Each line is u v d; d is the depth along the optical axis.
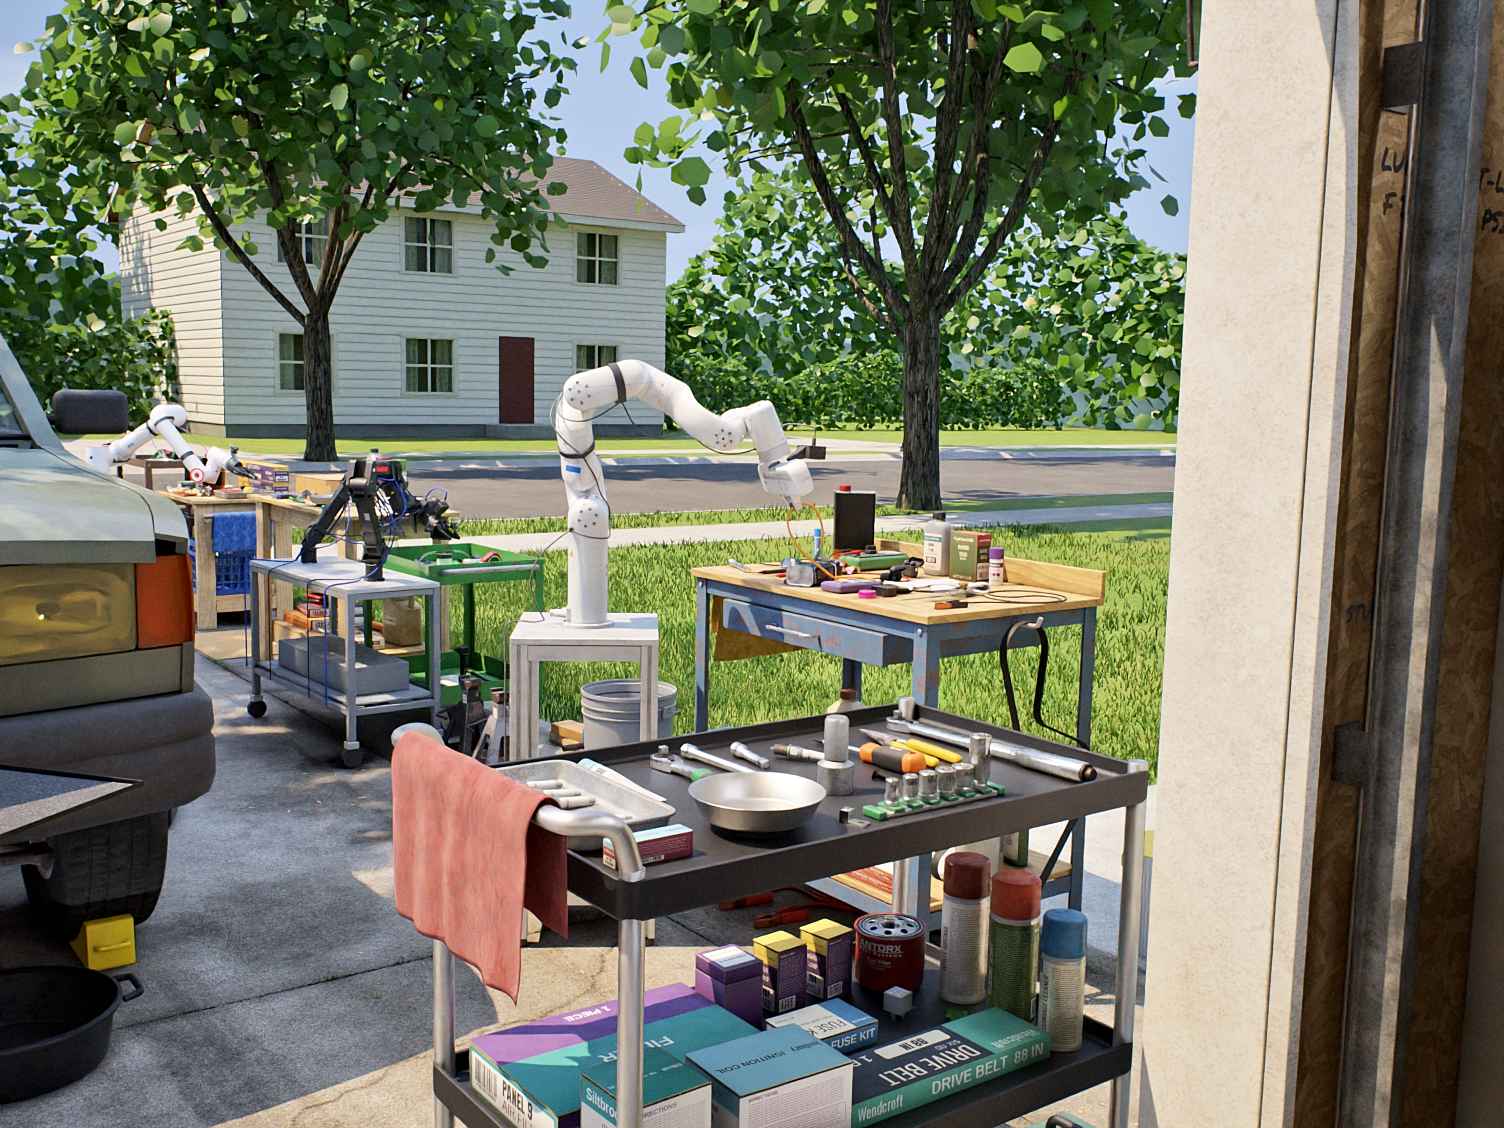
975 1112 1.643
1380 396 1.523
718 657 3.814
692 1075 1.492
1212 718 1.561
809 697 6.199
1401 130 1.490
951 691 6.270
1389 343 1.522
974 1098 1.698
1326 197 1.421
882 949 1.966
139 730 2.736
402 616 6.094
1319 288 1.433
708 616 3.733
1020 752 1.840
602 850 1.484
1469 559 1.672
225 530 7.471
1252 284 1.491
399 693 5.105
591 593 3.447
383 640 6.038
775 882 1.428
